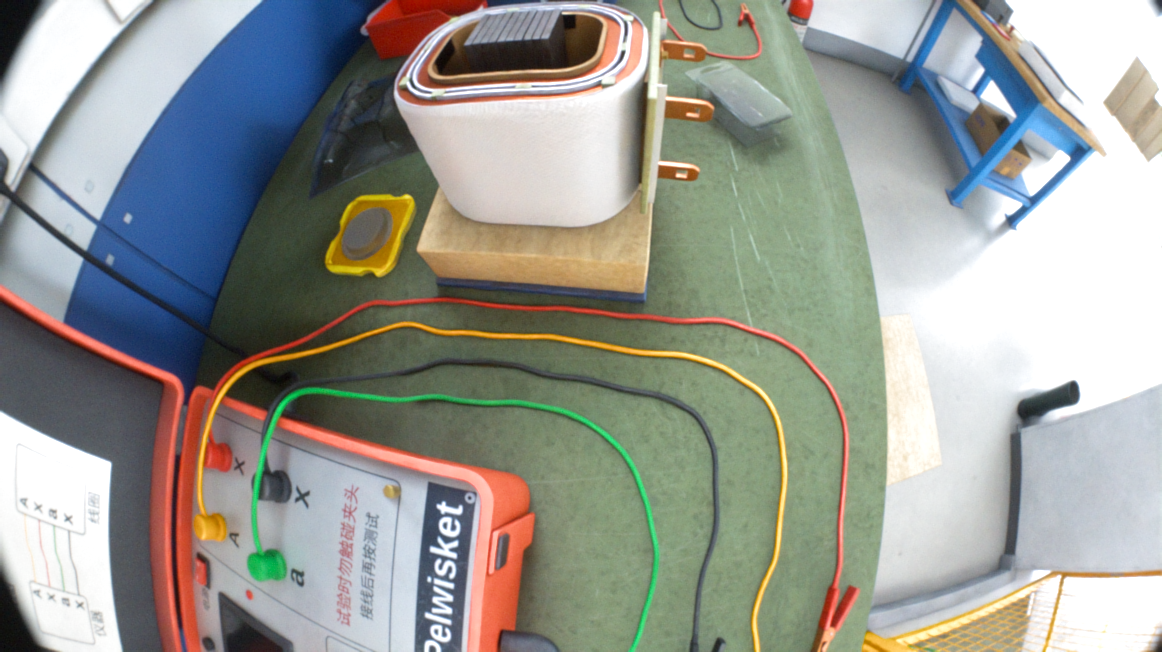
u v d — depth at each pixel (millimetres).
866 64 1617
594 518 273
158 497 165
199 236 325
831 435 283
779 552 255
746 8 481
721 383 303
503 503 196
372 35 437
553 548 266
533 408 302
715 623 239
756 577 250
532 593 254
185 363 318
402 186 385
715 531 262
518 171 228
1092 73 660
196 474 189
